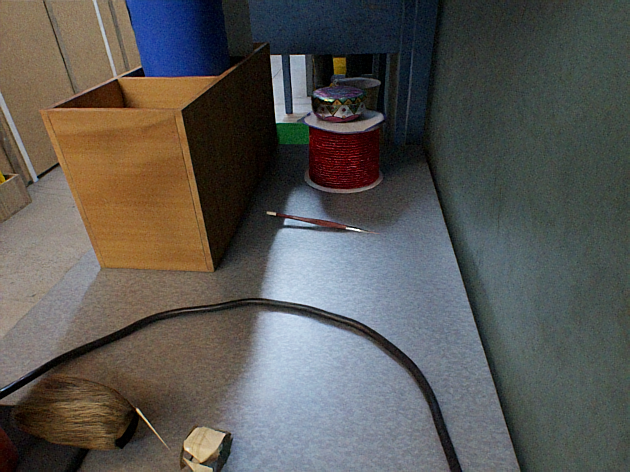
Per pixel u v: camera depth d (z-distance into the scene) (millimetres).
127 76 563
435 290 473
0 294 1351
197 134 447
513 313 357
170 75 544
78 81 2378
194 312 449
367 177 691
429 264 514
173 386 374
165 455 321
